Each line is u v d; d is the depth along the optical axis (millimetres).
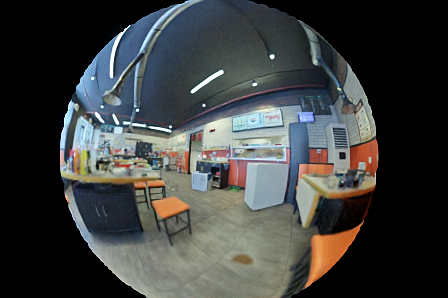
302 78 1034
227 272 313
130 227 468
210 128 3602
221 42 739
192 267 341
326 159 1123
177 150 5553
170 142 6617
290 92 1636
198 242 666
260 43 627
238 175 2684
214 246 629
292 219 889
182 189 2307
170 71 1340
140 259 215
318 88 1001
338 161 748
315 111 1246
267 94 2104
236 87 2050
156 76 1366
